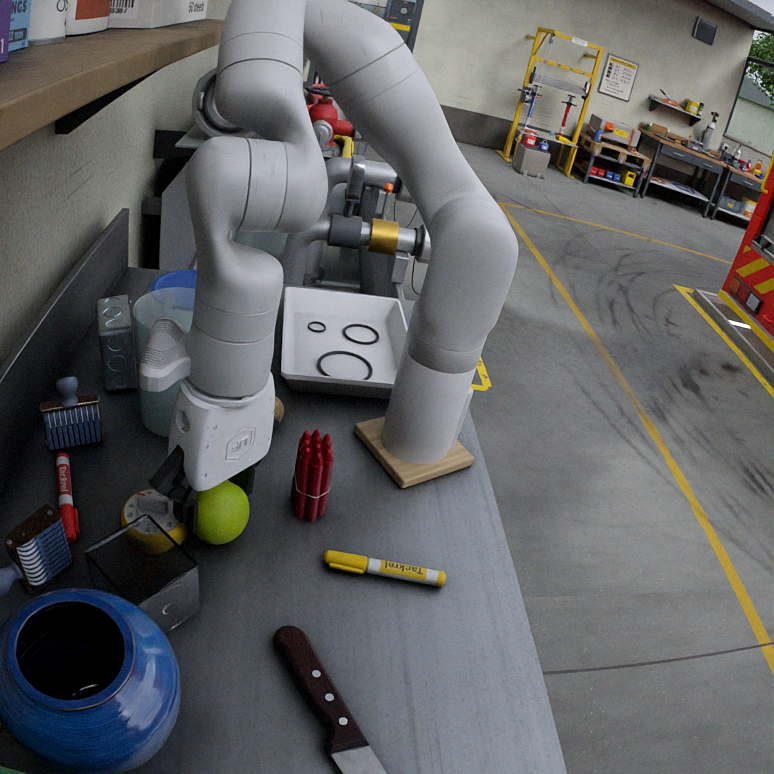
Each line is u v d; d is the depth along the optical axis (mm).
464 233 603
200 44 524
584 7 6017
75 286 800
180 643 522
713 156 6698
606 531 2039
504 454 2287
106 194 1018
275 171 403
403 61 527
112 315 765
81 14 416
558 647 1606
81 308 843
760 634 1722
